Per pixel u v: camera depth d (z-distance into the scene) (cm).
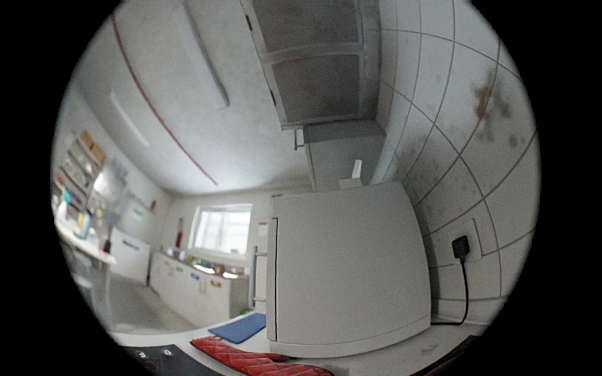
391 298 15.3
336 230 27.0
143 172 192.6
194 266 130.1
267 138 153.5
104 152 80.2
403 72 24.3
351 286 19.4
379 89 40.6
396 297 15.1
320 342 12.9
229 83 99.1
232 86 101.9
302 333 14.8
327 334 13.9
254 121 134.7
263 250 179.1
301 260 24.7
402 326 10.2
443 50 8.3
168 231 223.8
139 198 180.9
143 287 87.0
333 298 18.7
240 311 109.3
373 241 23.6
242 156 175.0
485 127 6.4
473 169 10.7
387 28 19.6
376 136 46.3
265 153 172.2
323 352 11.0
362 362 6.4
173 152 158.7
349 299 17.8
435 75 14.1
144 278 100.7
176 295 99.4
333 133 50.7
